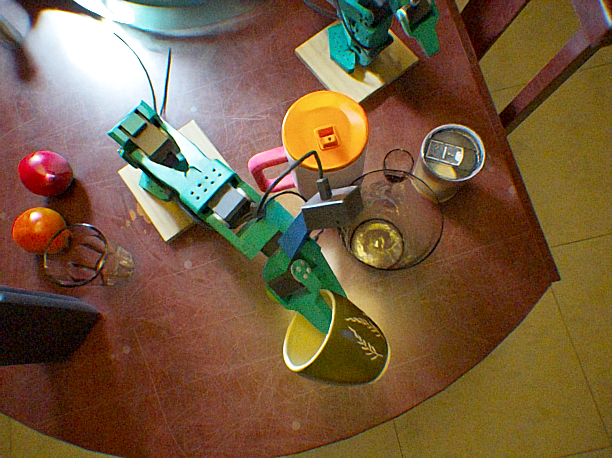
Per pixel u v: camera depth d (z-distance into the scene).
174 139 0.456
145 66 0.776
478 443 1.269
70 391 0.640
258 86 0.750
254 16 0.787
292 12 0.784
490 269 0.645
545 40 1.589
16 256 0.700
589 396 1.282
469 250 0.655
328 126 0.476
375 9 0.595
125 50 0.787
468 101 0.717
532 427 1.271
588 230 1.405
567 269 1.378
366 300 0.646
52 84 0.778
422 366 0.617
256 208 0.385
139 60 0.774
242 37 0.778
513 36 1.602
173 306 0.662
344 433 0.602
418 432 1.287
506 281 0.639
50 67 0.788
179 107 0.750
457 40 0.747
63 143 0.747
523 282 0.638
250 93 0.748
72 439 0.623
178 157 0.596
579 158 1.468
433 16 0.545
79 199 0.718
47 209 0.671
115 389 0.637
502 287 0.638
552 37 1.590
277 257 0.400
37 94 0.775
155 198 0.695
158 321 0.658
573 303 1.351
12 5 0.829
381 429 1.295
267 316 0.649
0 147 0.753
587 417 1.268
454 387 1.311
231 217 0.385
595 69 1.547
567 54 0.642
